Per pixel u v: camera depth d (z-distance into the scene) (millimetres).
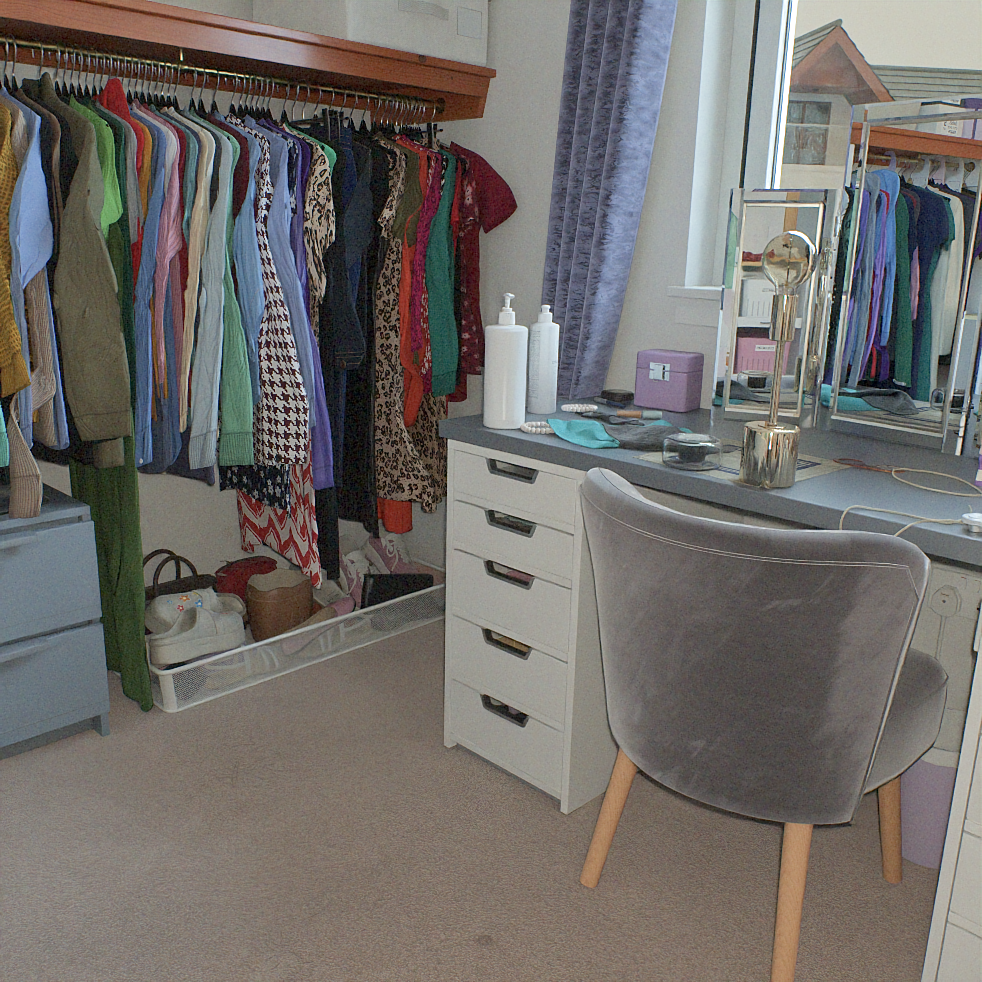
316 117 2309
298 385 2062
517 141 2437
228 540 2740
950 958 1350
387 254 2361
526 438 1781
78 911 1573
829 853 1770
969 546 1237
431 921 1570
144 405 1886
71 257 1733
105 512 2088
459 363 2517
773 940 1546
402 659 2534
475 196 2384
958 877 1321
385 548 2877
